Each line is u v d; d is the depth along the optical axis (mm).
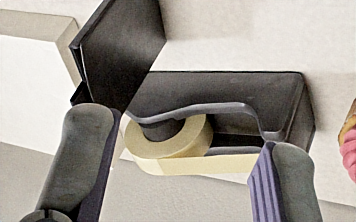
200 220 472
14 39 399
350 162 319
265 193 123
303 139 352
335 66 333
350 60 324
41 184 547
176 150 365
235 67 370
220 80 370
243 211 468
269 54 348
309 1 303
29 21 406
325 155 404
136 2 320
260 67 360
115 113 126
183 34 366
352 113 324
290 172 123
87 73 284
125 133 398
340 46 319
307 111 357
